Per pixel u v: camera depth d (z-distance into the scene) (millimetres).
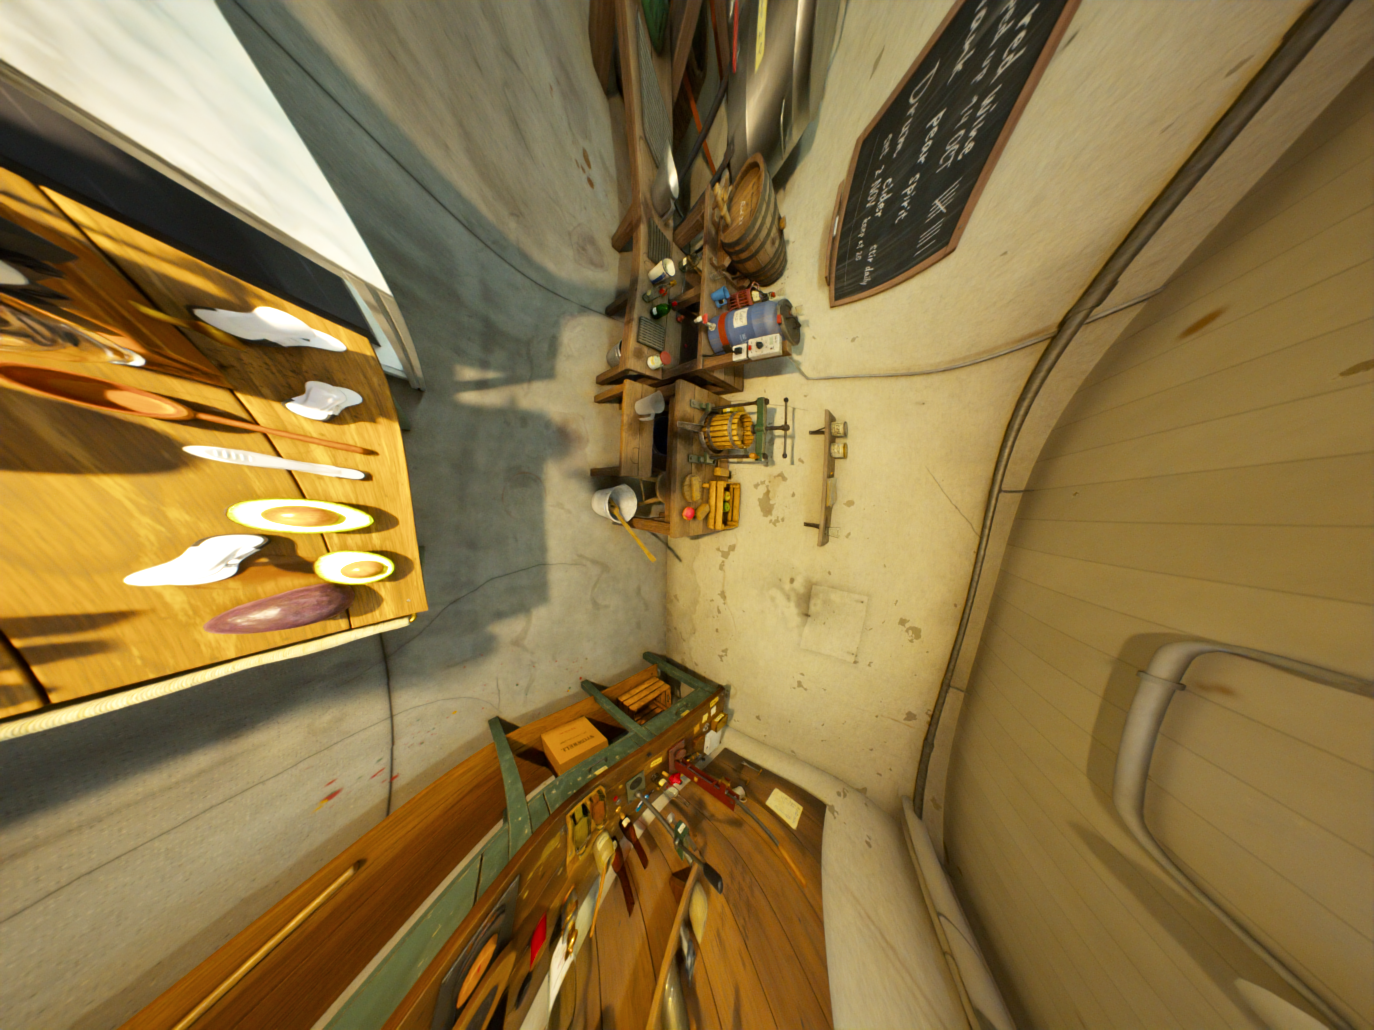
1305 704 527
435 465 1069
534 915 931
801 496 1705
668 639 2631
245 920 1034
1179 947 668
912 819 1277
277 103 509
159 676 461
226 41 498
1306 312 649
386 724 1066
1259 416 617
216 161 478
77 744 822
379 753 1077
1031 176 987
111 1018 976
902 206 1141
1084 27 986
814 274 1398
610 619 2111
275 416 461
